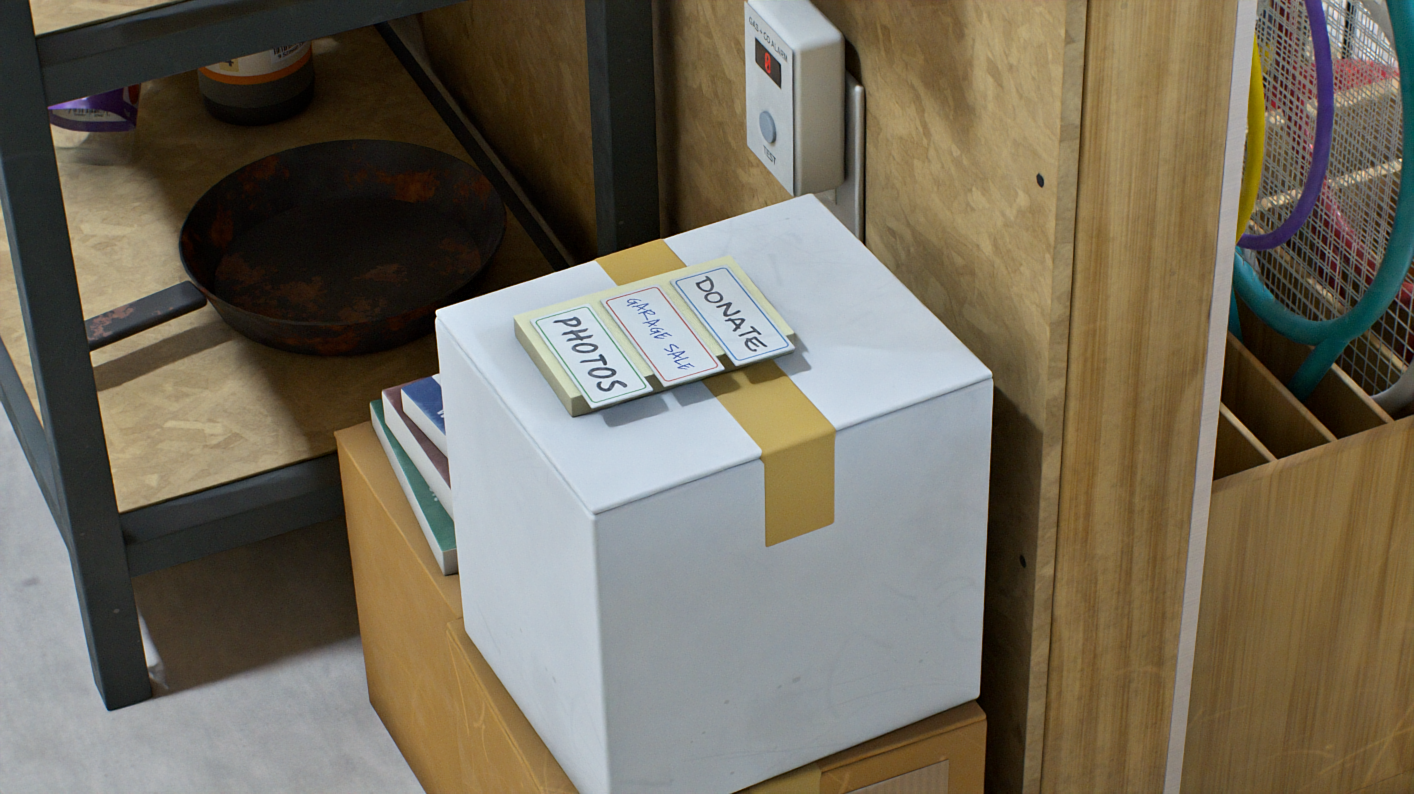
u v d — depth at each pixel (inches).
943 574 70.93
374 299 94.80
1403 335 80.47
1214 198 67.49
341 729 88.60
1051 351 68.11
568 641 68.86
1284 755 80.98
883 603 70.51
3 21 75.37
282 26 78.99
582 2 90.86
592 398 66.64
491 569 72.57
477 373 68.89
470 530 73.15
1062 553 71.95
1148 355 69.41
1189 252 68.11
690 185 86.62
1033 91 65.15
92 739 88.47
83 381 82.46
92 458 84.02
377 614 85.15
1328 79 69.41
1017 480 71.55
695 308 69.14
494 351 69.11
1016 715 75.47
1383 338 81.44
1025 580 72.71
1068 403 69.21
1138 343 69.05
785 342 68.06
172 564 87.41
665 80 86.11
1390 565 78.32
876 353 68.72
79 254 97.51
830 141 74.26
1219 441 77.09
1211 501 73.90
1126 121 65.09
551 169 98.27
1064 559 72.10
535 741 73.35
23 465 98.57
